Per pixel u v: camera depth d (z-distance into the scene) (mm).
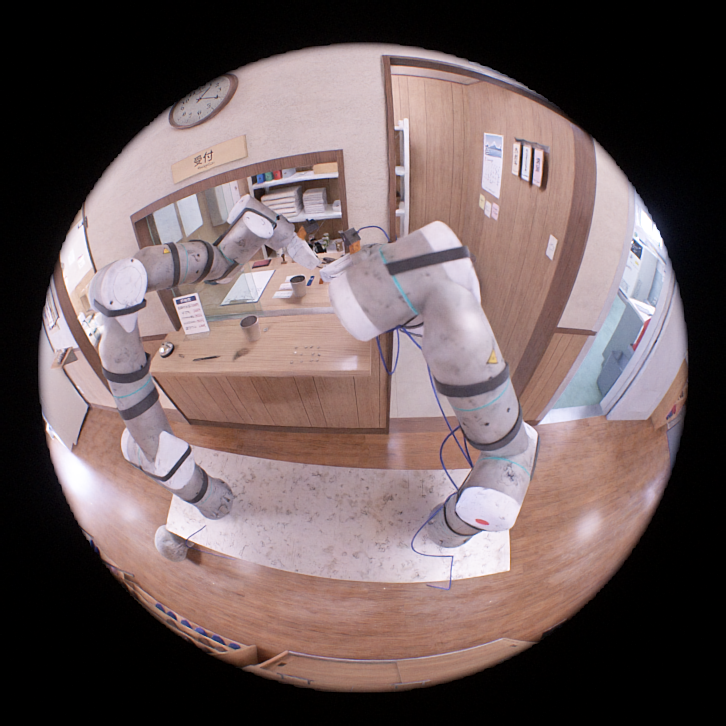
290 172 1916
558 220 959
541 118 651
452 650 789
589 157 455
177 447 490
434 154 1937
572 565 996
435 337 353
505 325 1794
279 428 1819
